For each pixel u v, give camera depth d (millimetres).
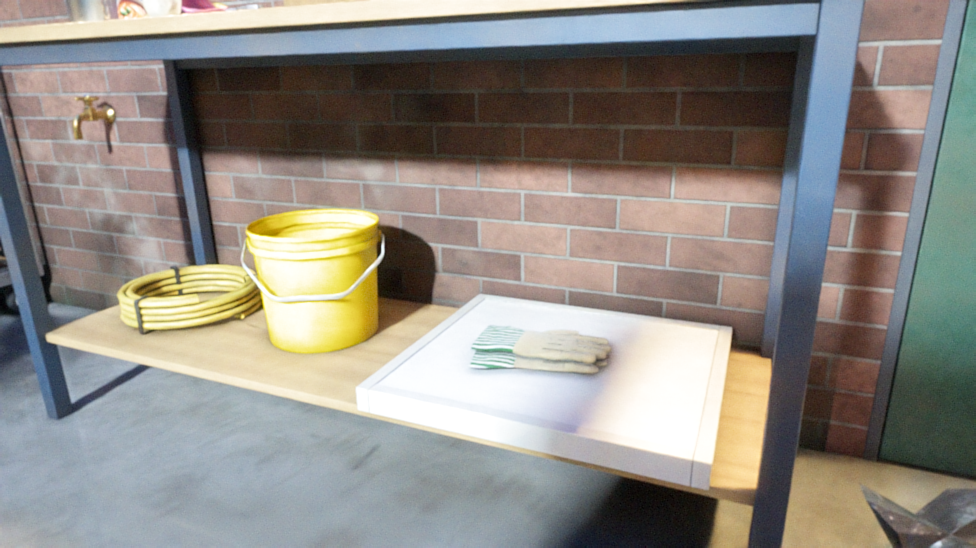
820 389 1275
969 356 1150
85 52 1104
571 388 1054
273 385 1170
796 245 715
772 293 1210
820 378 1269
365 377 1195
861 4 626
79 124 1798
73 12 1274
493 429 971
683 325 1310
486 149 1422
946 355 1165
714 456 930
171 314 1395
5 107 2080
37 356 1433
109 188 1985
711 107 1207
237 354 1305
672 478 869
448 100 1426
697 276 1311
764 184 1208
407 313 1521
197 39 994
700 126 1225
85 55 1106
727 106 1195
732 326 1311
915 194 1113
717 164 1232
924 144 1086
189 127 1729
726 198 1243
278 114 1632
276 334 1317
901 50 1062
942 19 1028
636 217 1327
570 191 1370
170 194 1880
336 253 1240
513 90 1357
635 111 1266
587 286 1418
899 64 1068
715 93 1197
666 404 998
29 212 2192
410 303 1589
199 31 981
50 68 1936
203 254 1822
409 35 845
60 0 1835
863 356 1224
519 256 1466
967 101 1045
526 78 1338
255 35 947
